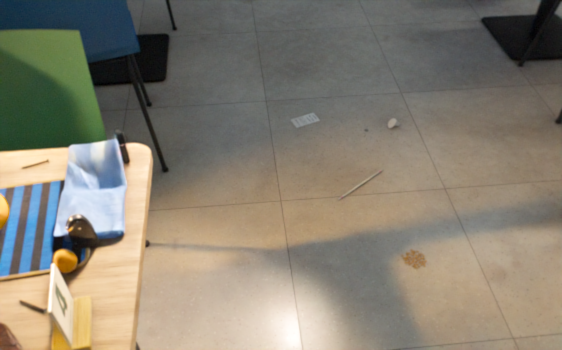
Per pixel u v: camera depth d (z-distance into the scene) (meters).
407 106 2.278
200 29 2.749
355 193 1.912
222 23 2.793
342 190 1.923
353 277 1.655
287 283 1.639
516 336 1.511
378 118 2.220
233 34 2.712
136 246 0.816
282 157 2.049
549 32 2.689
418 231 1.786
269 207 1.864
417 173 1.985
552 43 2.613
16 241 0.819
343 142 2.111
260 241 1.757
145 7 2.921
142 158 0.959
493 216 1.833
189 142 2.113
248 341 1.501
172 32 2.728
